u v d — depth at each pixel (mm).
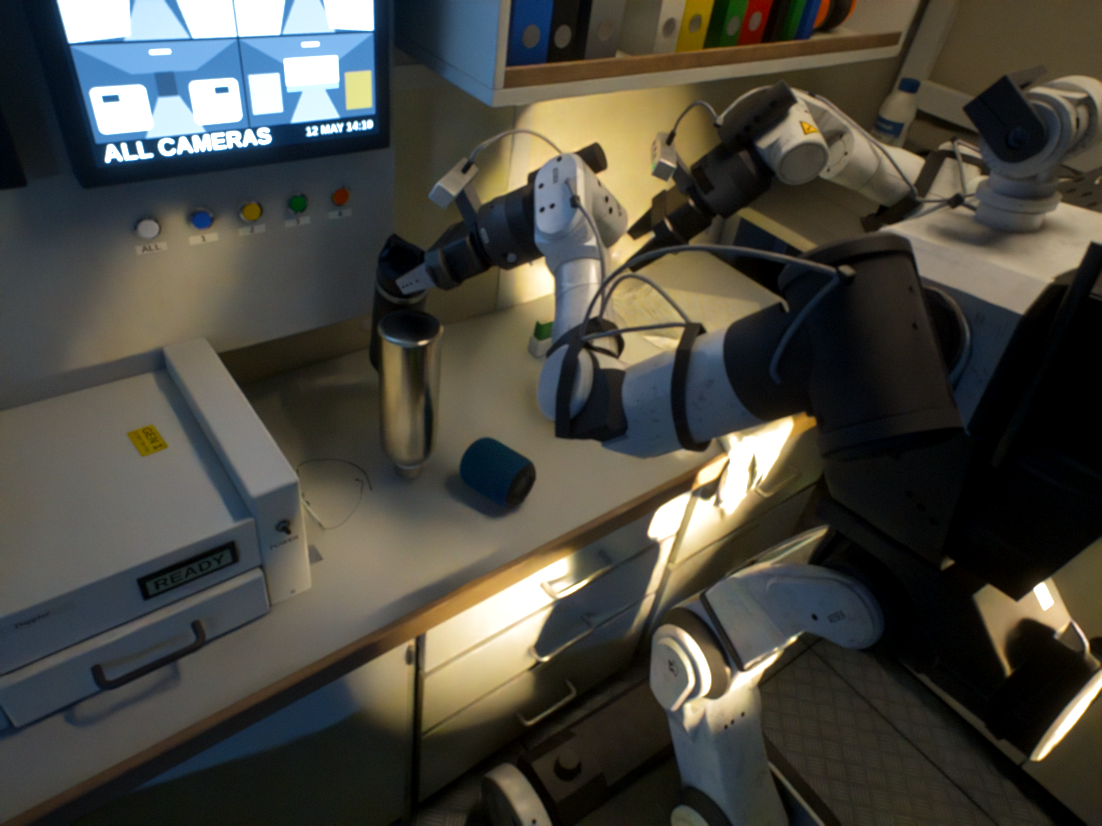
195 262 950
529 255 910
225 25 782
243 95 831
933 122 1914
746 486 1308
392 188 1061
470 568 1024
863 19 1348
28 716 788
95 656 796
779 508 1702
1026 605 756
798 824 1275
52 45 707
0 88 735
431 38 938
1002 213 642
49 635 759
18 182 753
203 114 817
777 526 1771
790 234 1640
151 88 774
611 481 1188
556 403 721
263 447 874
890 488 713
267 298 1041
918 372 510
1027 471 613
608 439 712
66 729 802
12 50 725
